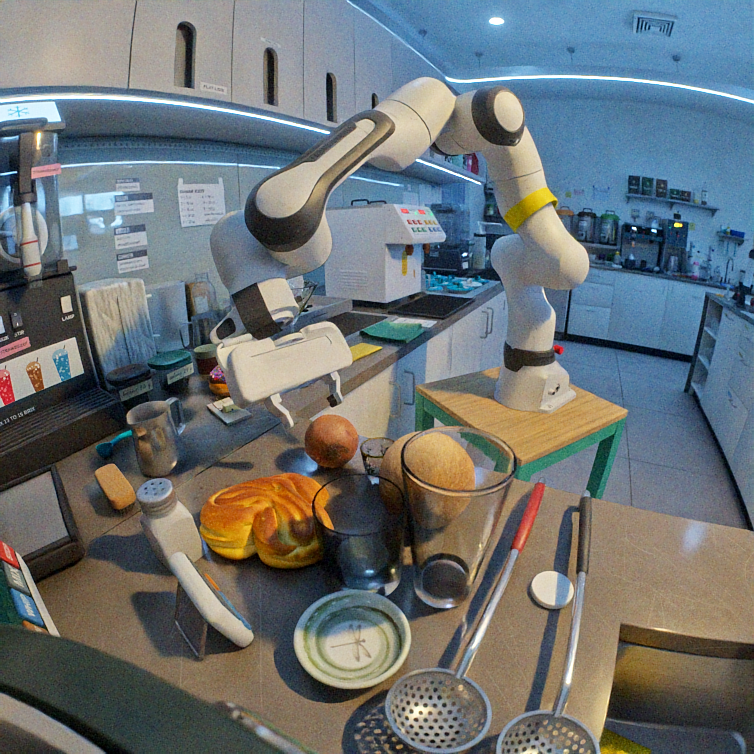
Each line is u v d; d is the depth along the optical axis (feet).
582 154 12.404
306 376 1.692
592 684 0.733
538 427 2.537
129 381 2.154
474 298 5.346
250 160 4.796
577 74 7.421
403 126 1.617
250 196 1.397
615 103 10.910
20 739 0.184
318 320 4.227
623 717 0.969
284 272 1.751
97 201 3.157
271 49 3.081
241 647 0.900
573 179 12.966
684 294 10.612
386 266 4.569
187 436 1.995
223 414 2.198
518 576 1.130
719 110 8.366
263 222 1.372
